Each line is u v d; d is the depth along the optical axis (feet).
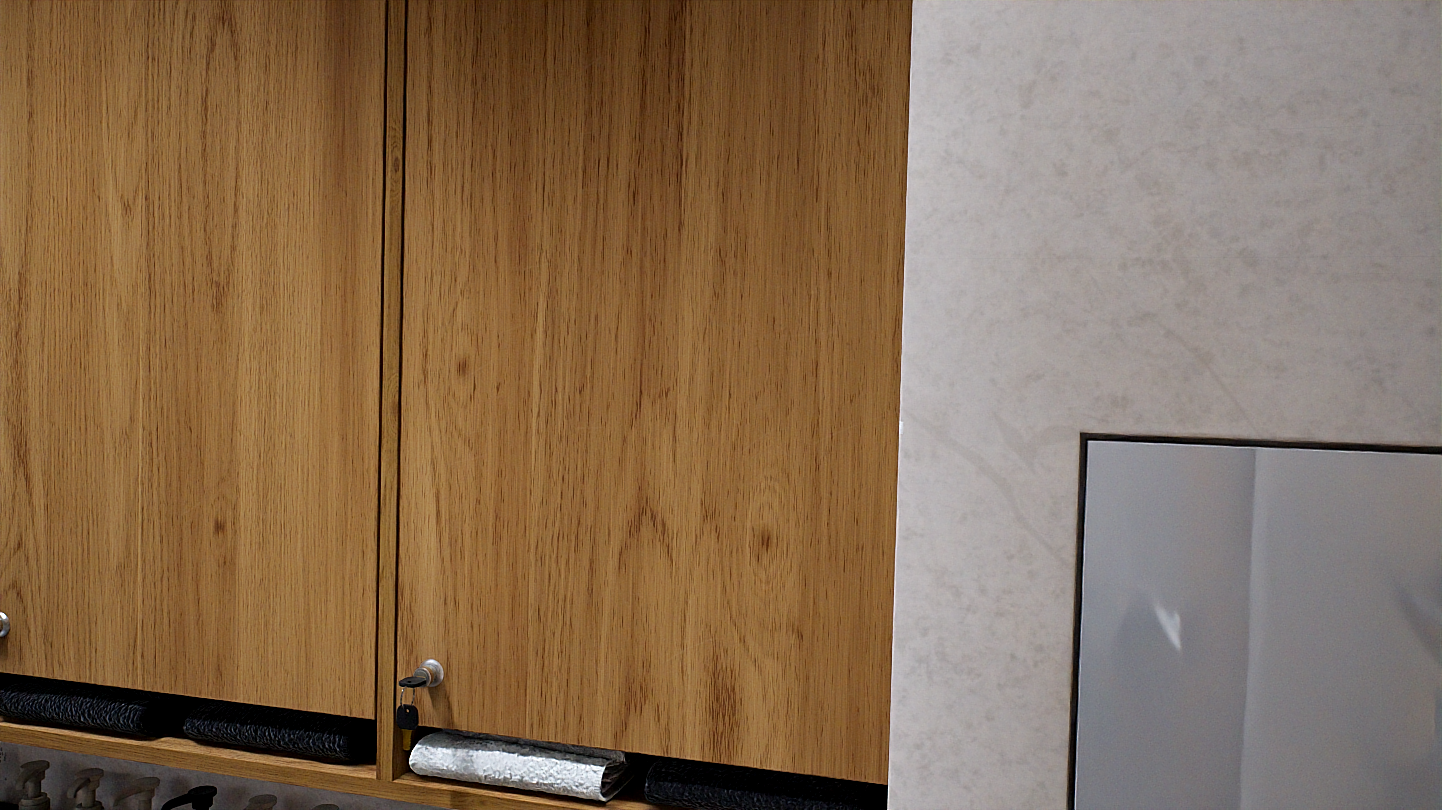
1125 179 1.724
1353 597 1.654
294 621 3.569
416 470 3.433
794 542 3.109
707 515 3.178
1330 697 1.666
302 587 3.558
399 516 3.454
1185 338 1.706
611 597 3.265
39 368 3.829
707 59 3.145
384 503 3.467
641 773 3.613
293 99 3.523
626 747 3.264
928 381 1.815
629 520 3.244
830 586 3.084
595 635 3.282
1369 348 1.637
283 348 3.555
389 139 3.431
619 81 3.219
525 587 3.341
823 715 3.099
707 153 3.151
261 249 3.569
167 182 3.663
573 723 3.308
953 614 1.813
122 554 3.751
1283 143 1.662
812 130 3.067
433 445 3.415
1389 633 1.642
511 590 3.354
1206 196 1.693
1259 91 1.669
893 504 3.031
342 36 3.468
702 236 3.161
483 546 3.376
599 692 3.283
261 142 3.559
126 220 3.712
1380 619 1.645
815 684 3.103
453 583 3.408
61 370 3.803
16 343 3.854
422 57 3.393
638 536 3.237
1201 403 1.702
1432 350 1.615
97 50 3.728
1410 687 1.636
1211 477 1.704
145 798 4.478
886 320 3.024
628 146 3.216
